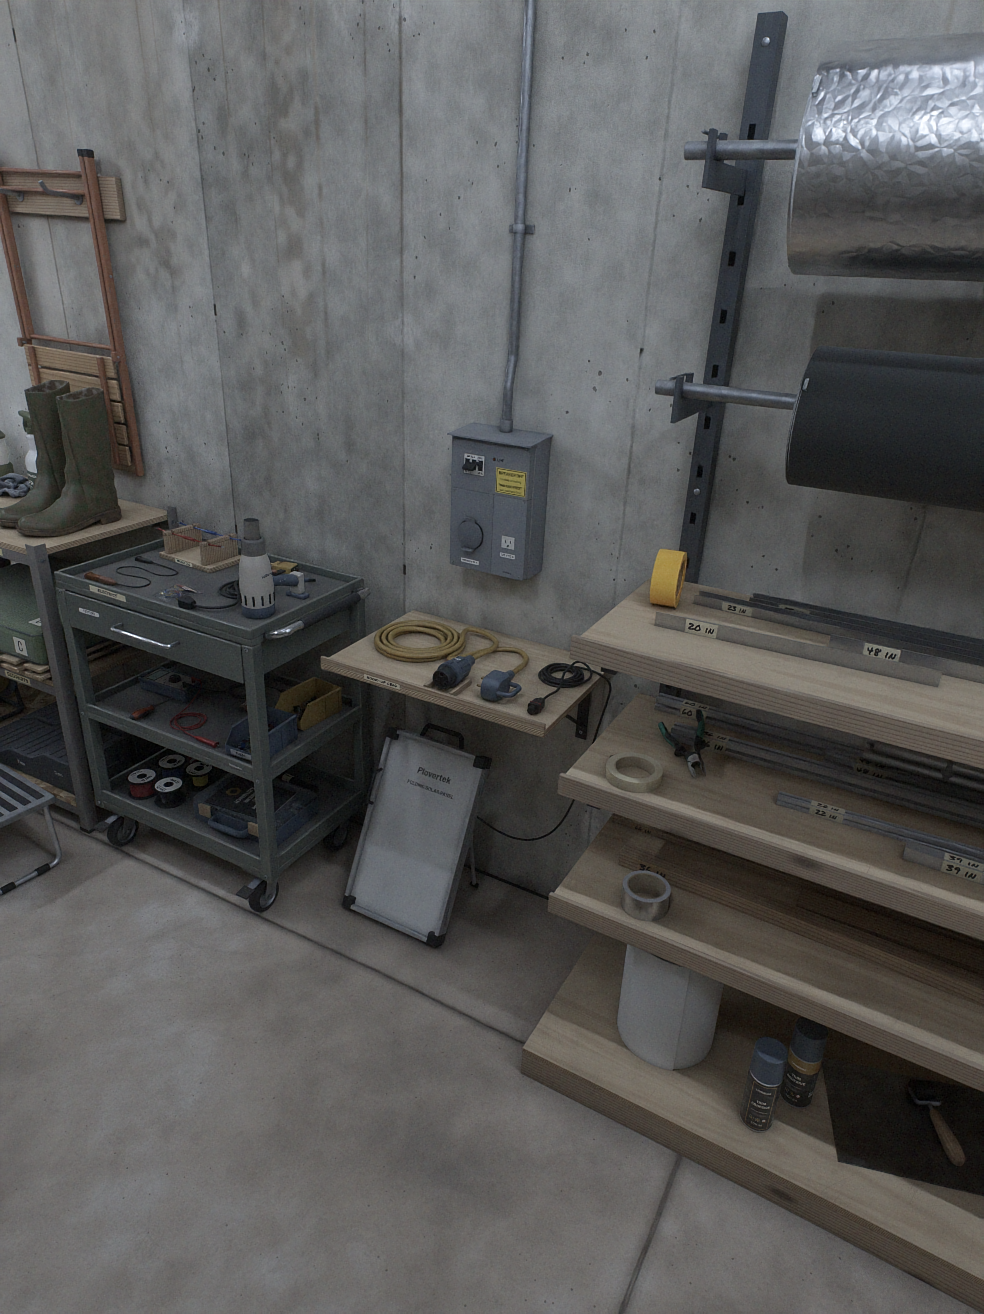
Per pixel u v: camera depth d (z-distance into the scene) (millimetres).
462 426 2137
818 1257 1698
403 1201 1752
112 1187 1758
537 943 2395
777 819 1648
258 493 2543
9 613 2595
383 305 2123
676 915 1836
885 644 1643
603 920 1804
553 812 2439
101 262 2460
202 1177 1780
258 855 2424
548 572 2168
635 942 1783
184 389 2535
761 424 1799
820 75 1237
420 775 2418
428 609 2394
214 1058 2028
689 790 1723
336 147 2035
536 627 2244
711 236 1720
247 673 2103
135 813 2567
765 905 1821
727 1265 1675
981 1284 1608
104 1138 1848
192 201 2284
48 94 2385
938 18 1450
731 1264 1677
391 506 2328
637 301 1830
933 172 1191
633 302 1835
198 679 2582
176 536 2514
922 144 1187
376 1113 1918
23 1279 1609
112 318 2513
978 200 1185
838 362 1401
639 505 1989
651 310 1823
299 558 2558
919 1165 1785
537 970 2307
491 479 2029
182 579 2381
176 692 2554
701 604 1801
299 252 2184
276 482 2494
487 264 1959
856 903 1882
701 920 1826
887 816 1675
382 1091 1967
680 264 1765
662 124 1693
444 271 2015
